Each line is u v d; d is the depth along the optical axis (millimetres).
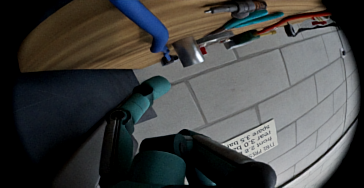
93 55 97
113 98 246
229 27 162
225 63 568
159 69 542
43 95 88
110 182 60
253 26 278
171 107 577
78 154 89
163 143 61
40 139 67
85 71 183
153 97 131
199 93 579
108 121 93
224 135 632
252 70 586
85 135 125
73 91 138
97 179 91
